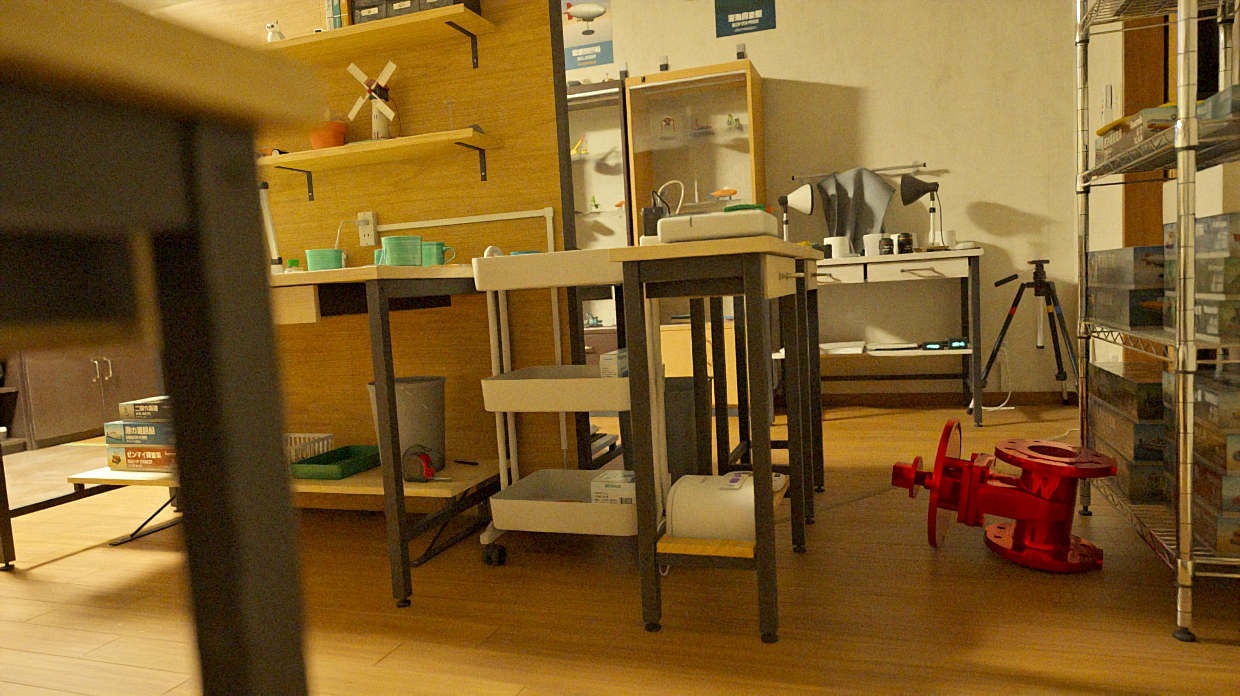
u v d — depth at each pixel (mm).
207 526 282
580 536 2067
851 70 3737
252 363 286
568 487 2082
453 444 2252
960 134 3612
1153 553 1714
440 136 1974
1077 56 1905
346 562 1969
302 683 306
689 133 3789
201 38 250
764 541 1379
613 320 4048
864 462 2697
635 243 3815
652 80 3705
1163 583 1553
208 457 279
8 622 1703
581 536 2067
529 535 2101
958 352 3364
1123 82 2677
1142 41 2646
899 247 3287
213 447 278
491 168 2123
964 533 1915
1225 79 1808
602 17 4107
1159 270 1552
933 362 3751
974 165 3607
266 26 2192
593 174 4192
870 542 1890
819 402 2327
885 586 1619
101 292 290
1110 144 1759
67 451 3891
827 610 1520
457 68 2126
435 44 2140
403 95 2189
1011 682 1218
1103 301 1787
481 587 1746
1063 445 1761
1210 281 1319
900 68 3667
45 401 4014
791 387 1813
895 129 3701
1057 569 1619
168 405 283
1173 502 1521
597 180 4188
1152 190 2680
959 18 3565
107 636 1597
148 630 1616
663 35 4014
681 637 1440
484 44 2093
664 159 4058
